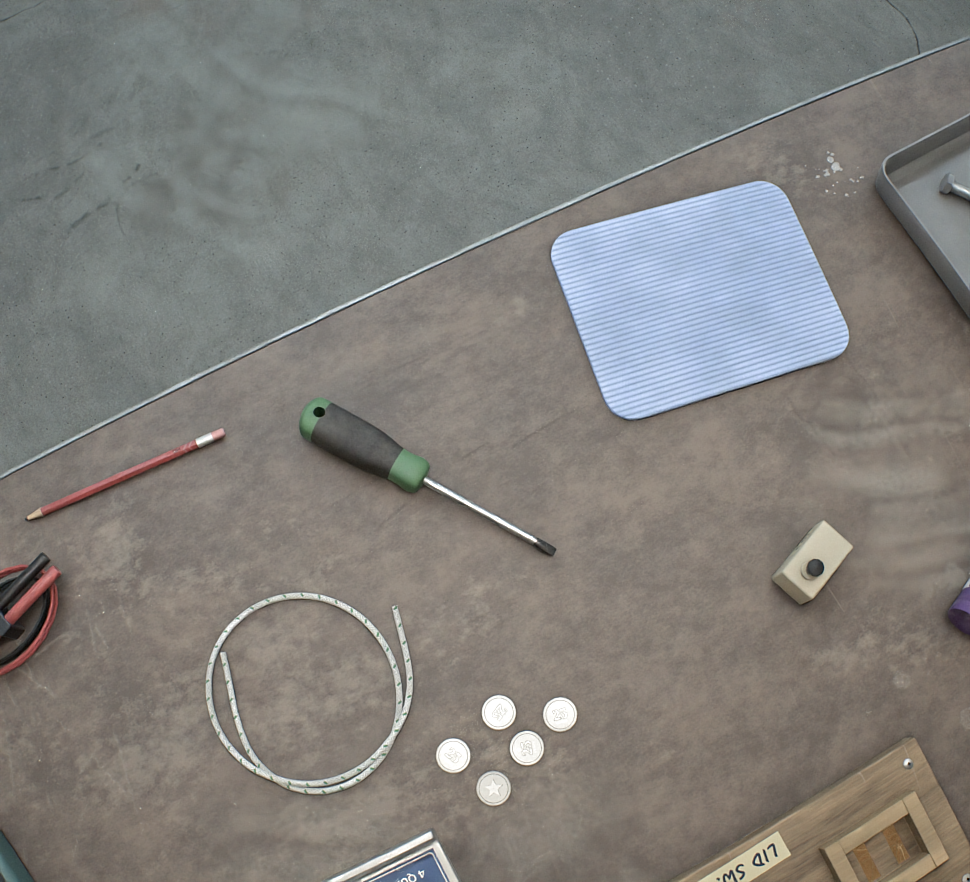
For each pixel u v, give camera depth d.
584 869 0.685
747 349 0.791
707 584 0.743
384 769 0.706
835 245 0.823
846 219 0.830
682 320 0.798
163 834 0.691
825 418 0.779
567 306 0.806
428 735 0.713
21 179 1.850
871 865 0.665
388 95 1.892
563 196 1.827
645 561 0.748
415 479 0.741
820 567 0.697
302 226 1.811
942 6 1.973
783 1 1.966
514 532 0.744
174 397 0.786
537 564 0.748
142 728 0.713
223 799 0.699
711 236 0.820
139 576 0.745
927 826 0.659
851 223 0.829
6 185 1.847
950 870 0.662
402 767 0.706
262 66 1.916
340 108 1.885
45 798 0.697
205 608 0.739
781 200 0.830
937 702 0.715
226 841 0.690
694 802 0.697
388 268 1.786
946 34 1.950
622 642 0.731
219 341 1.748
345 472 0.768
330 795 0.700
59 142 1.873
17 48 1.945
